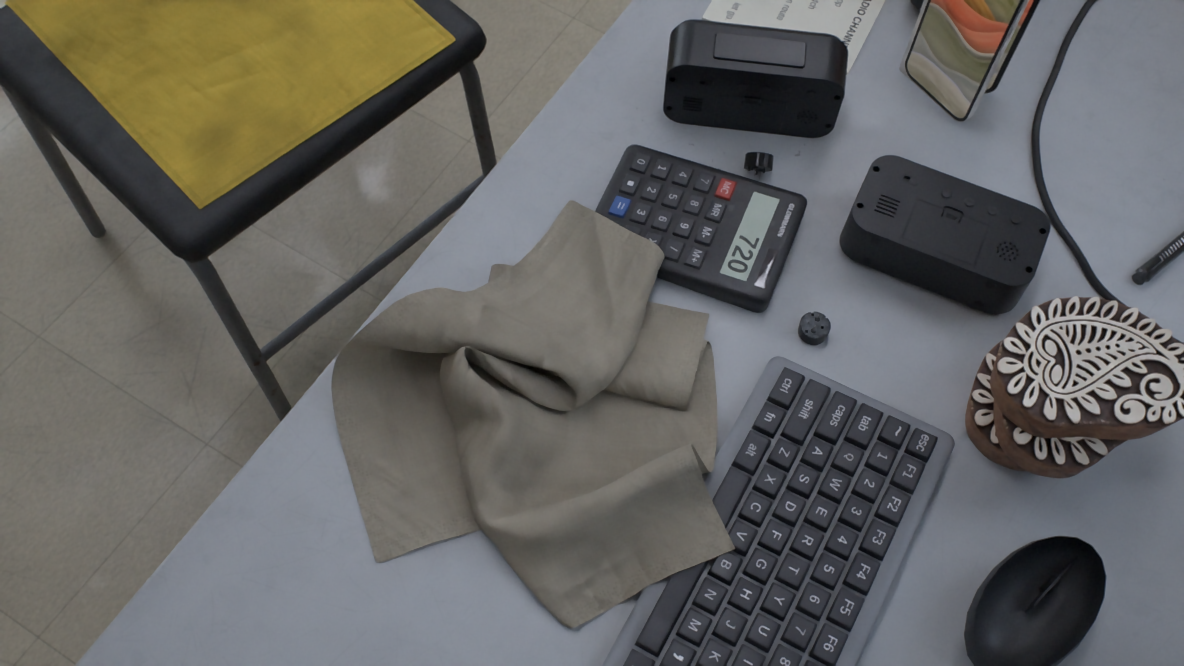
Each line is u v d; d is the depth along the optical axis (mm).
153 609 711
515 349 742
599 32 1900
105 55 1225
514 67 1862
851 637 694
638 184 848
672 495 715
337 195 1739
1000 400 710
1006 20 797
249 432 1558
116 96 1200
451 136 1795
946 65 873
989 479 764
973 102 871
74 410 1567
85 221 1636
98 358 1604
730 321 814
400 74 1225
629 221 835
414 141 1789
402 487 750
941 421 782
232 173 1161
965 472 766
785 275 833
